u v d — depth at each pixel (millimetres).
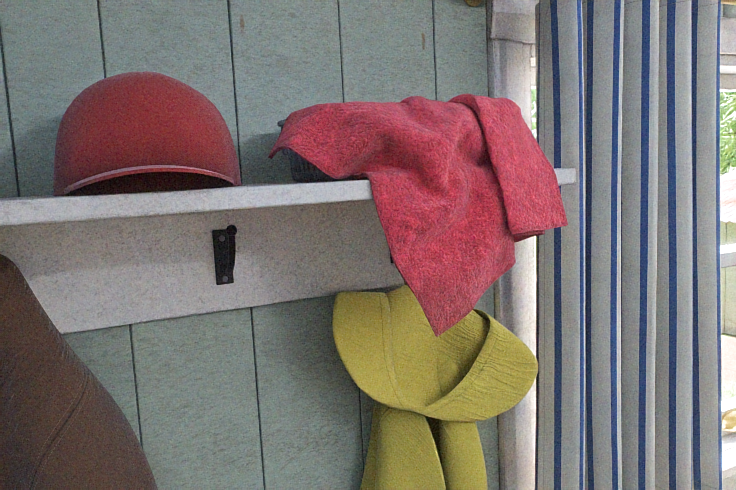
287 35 798
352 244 842
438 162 604
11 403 618
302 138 601
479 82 935
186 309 751
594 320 894
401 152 605
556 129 838
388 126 593
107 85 554
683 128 898
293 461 851
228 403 803
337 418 875
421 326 824
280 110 802
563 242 849
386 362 769
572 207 832
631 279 913
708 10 910
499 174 644
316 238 818
